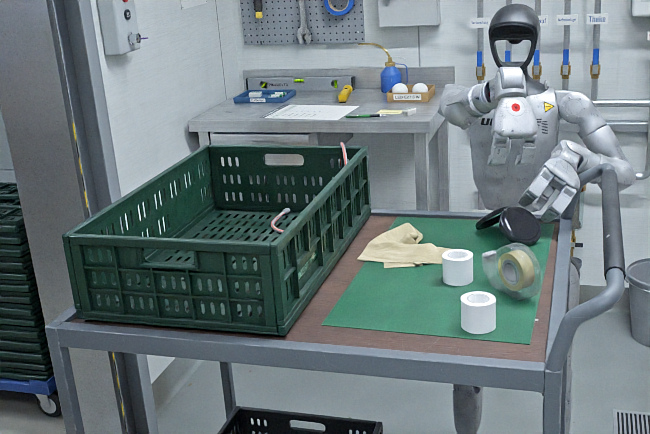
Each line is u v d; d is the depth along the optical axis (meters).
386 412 2.729
